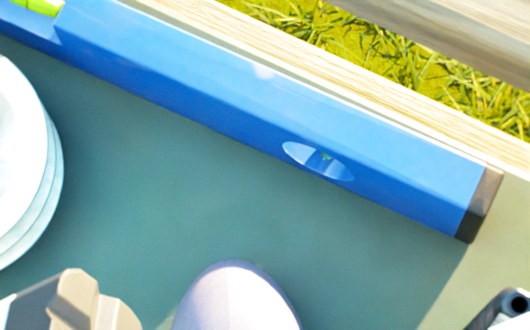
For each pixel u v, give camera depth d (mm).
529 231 606
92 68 622
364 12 492
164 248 610
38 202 595
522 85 484
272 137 590
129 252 610
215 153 622
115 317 188
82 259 610
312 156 609
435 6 467
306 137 568
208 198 616
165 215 614
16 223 575
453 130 704
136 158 622
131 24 585
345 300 600
